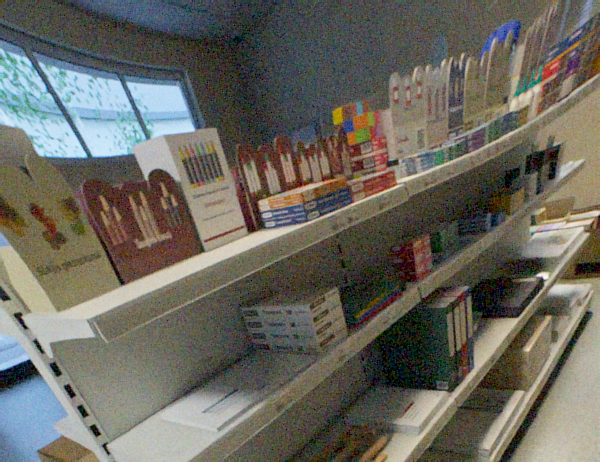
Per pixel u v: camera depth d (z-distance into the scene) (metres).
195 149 0.847
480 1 5.123
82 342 0.868
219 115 6.826
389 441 1.397
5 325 0.810
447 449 1.889
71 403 0.873
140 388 0.987
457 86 1.542
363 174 1.314
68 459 2.689
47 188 0.682
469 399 2.109
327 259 1.403
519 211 1.966
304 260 1.321
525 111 1.797
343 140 1.174
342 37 5.944
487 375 2.202
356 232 1.494
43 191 0.679
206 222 0.900
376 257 1.615
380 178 1.120
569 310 2.650
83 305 0.723
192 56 6.449
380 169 1.324
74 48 5.532
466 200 2.124
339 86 6.214
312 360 1.048
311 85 6.437
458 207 2.069
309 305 1.014
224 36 6.535
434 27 5.375
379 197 1.102
